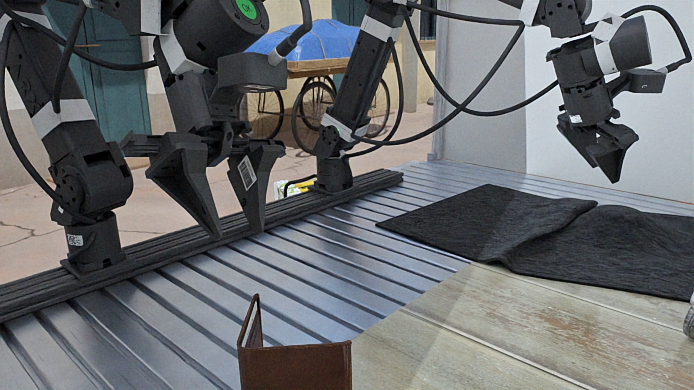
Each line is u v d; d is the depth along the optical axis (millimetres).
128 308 582
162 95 4732
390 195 972
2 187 3844
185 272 665
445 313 559
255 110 5622
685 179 903
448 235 767
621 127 661
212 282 638
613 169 704
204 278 649
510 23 666
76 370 469
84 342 513
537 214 837
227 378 458
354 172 4210
